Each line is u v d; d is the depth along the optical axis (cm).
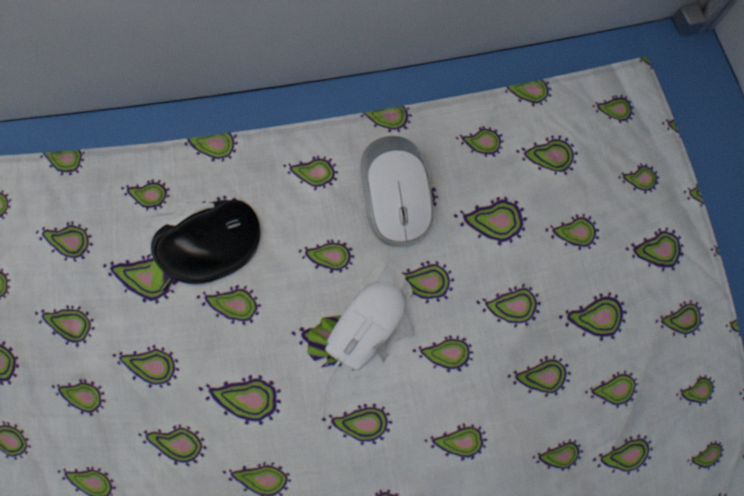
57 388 45.0
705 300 47.3
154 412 44.3
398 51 61.1
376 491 40.0
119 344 47.9
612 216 53.6
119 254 52.8
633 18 64.9
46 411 43.5
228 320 49.5
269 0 50.3
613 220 53.3
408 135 59.6
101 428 43.1
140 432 43.1
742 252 49.6
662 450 38.7
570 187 55.7
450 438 42.6
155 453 42.0
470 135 59.4
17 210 54.9
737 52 61.1
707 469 36.0
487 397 44.6
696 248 50.6
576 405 43.2
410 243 52.1
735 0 60.1
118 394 45.1
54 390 44.8
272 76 61.0
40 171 57.4
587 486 38.0
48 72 54.0
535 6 58.4
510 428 42.6
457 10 56.5
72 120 60.8
